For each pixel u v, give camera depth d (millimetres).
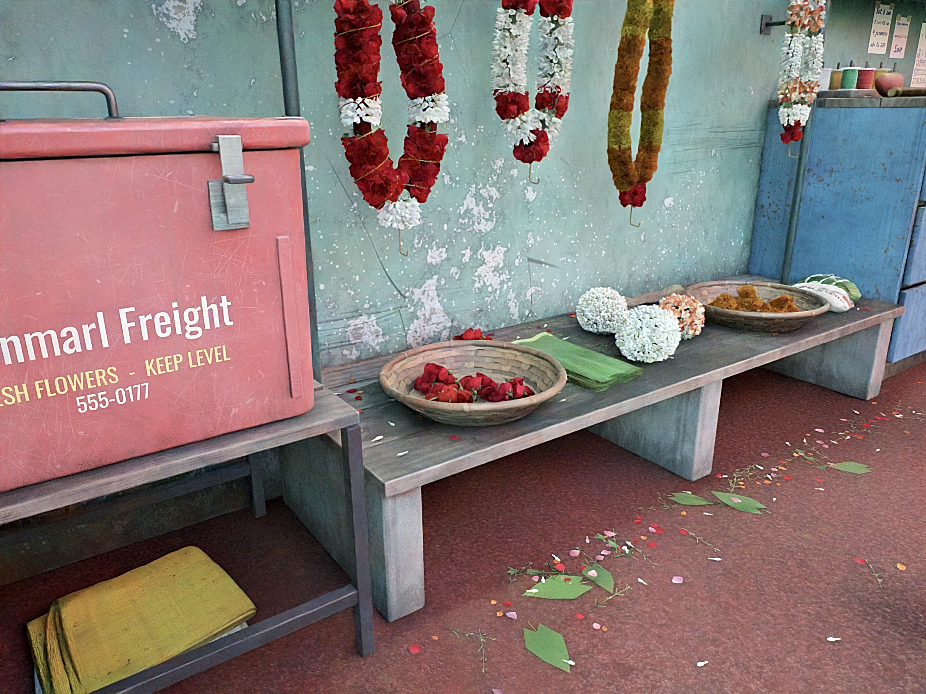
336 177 1372
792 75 1746
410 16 1121
